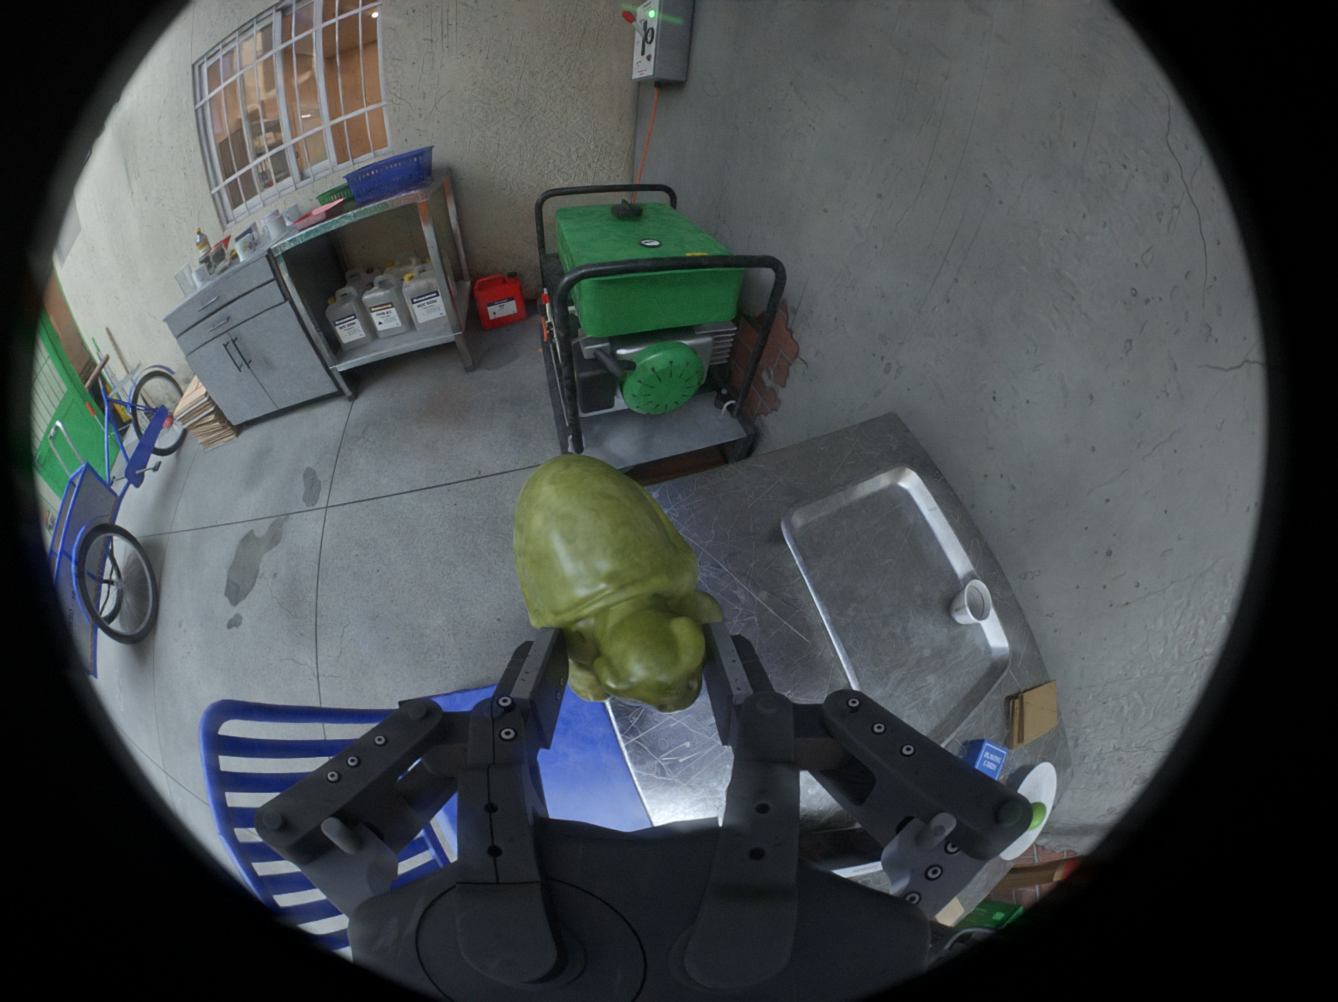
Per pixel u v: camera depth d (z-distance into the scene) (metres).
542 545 0.107
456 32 0.733
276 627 0.607
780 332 0.838
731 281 0.677
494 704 0.058
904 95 0.306
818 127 0.505
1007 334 0.310
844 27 0.313
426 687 0.664
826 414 0.737
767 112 0.613
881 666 0.251
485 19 0.734
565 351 0.609
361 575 0.837
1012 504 0.326
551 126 1.256
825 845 0.111
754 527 0.364
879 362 0.564
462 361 1.546
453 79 0.908
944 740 0.165
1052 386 0.253
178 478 0.769
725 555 0.341
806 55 0.428
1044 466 0.273
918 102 0.292
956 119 0.251
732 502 0.384
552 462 0.133
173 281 0.601
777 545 0.350
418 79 0.834
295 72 0.454
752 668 0.079
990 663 0.222
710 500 0.384
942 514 0.350
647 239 0.720
